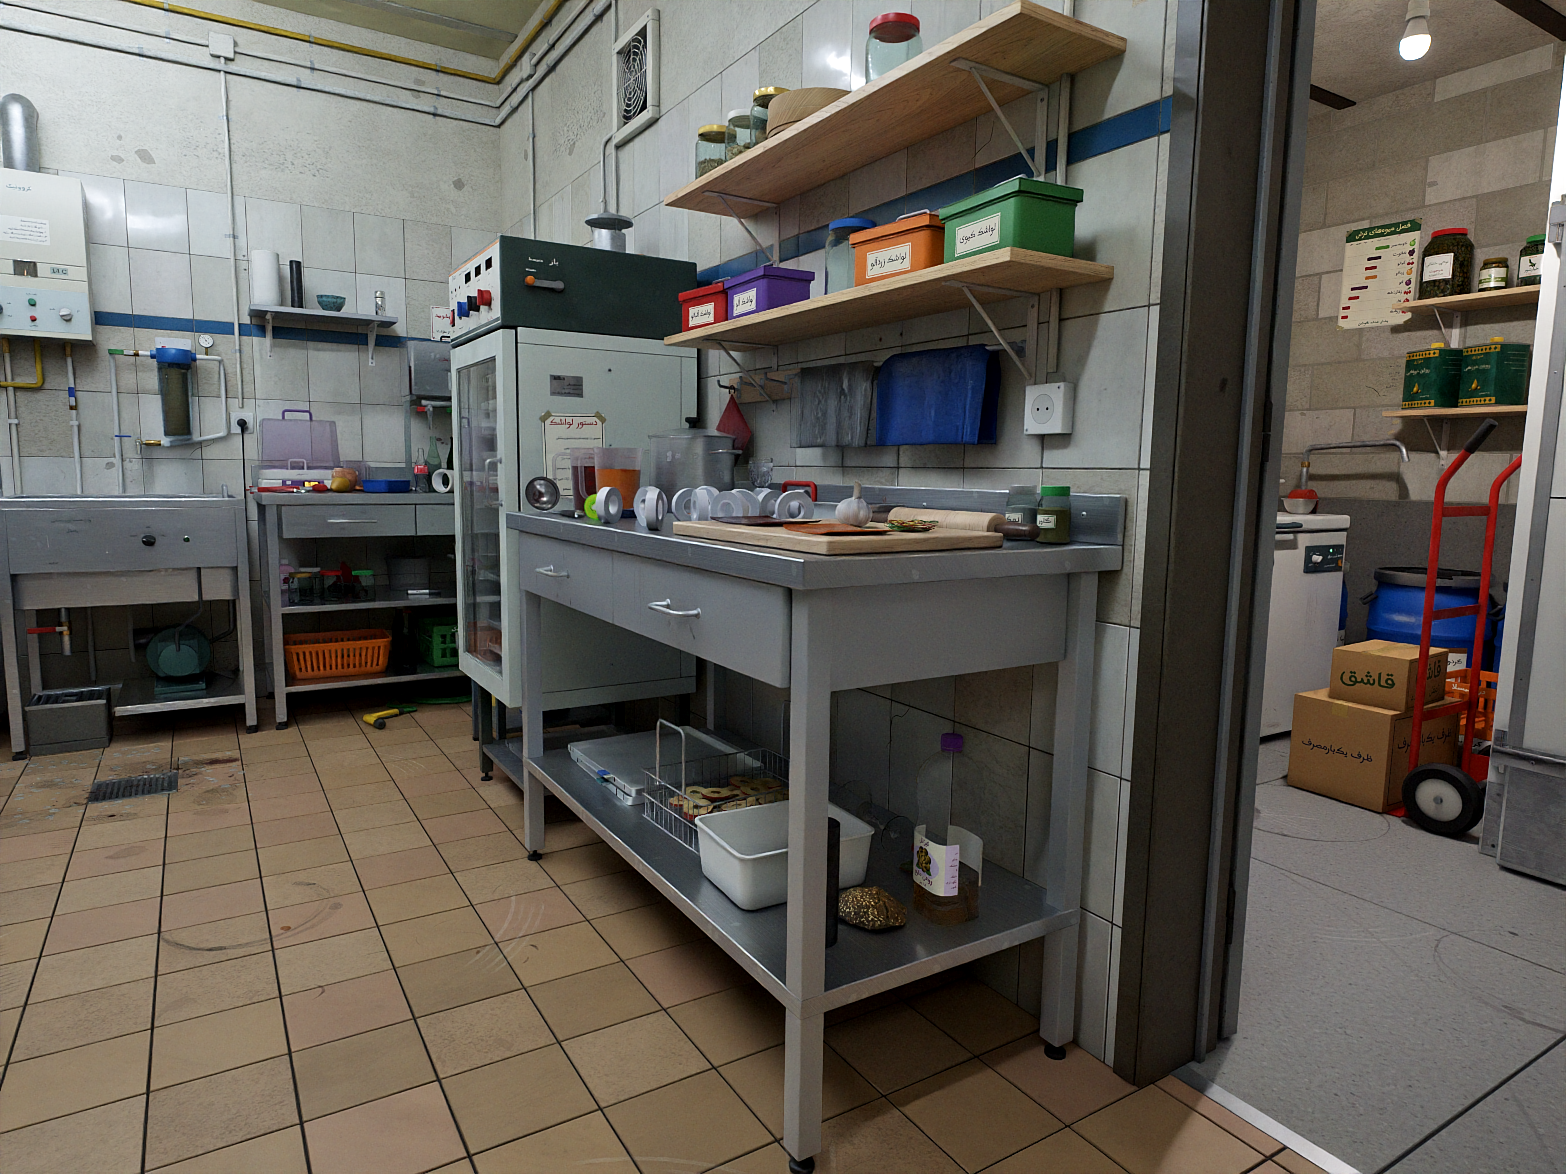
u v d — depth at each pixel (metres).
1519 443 3.629
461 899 2.170
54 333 3.351
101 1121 1.425
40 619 3.590
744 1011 1.738
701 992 1.799
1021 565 1.389
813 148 1.916
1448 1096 1.528
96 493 3.638
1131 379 1.481
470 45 4.094
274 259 3.743
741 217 2.448
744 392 2.482
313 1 3.724
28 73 3.398
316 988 1.794
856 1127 1.436
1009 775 1.752
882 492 2.001
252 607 3.959
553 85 3.643
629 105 3.089
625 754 2.310
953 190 1.799
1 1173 1.318
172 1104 1.465
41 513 3.081
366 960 1.898
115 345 3.618
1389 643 3.040
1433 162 3.827
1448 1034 1.699
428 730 3.548
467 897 2.188
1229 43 1.367
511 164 4.148
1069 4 1.524
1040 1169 1.355
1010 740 1.749
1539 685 2.321
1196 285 1.388
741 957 1.431
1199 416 1.425
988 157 1.717
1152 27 1.418
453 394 2.824
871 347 2.039
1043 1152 1.389
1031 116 1.626
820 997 1.309
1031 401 1.620
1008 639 1.462
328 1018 1.697
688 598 1.496
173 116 3.635
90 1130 1.405
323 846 2.459
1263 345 1.490
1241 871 1.626
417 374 3.928
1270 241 1.470
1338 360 4.182
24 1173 1.319
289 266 3.751
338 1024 1.680
